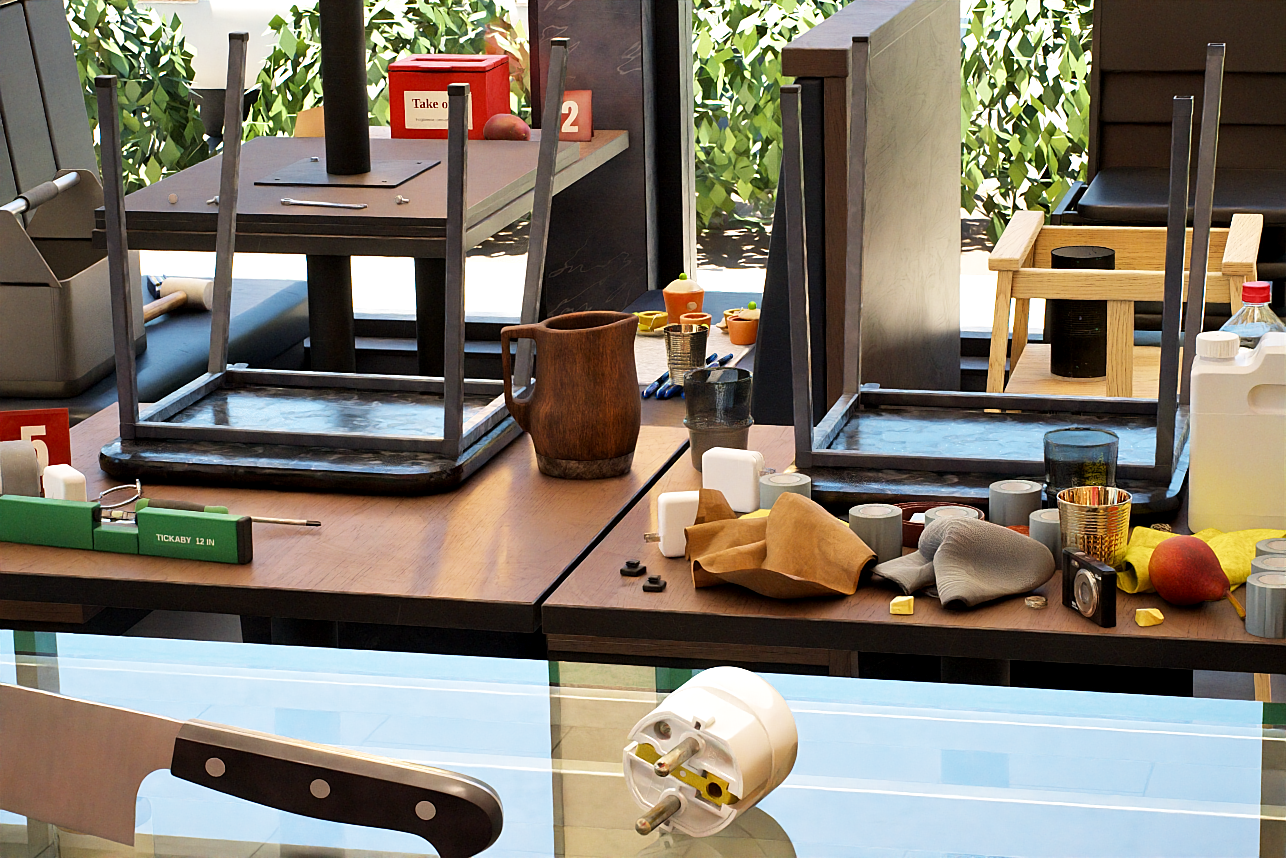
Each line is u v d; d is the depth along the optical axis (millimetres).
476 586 3385
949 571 3279
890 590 3337
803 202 3638
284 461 3778
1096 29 5902
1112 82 5922
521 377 4055
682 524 3459
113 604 3437
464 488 3771
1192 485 3492
